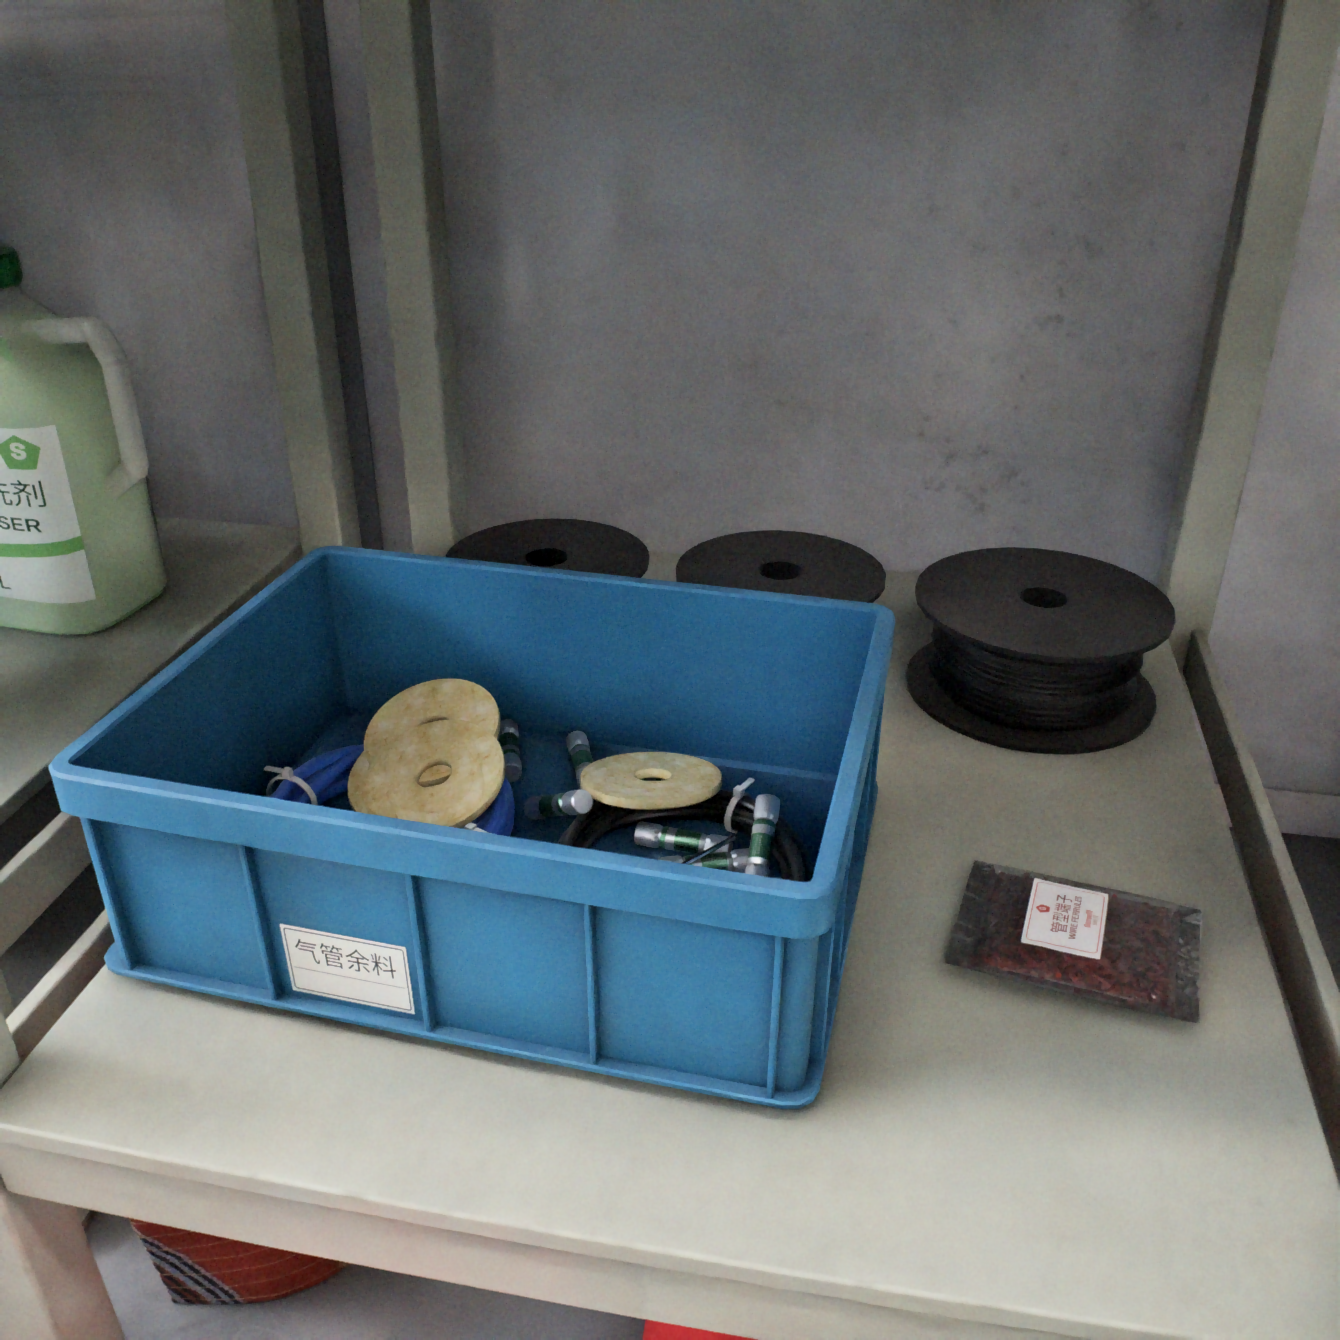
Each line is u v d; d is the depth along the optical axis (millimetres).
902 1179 510
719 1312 497
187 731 642
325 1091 550
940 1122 536
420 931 540
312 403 1017
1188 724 825
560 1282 508
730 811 689
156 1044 573
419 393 1006
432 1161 517
